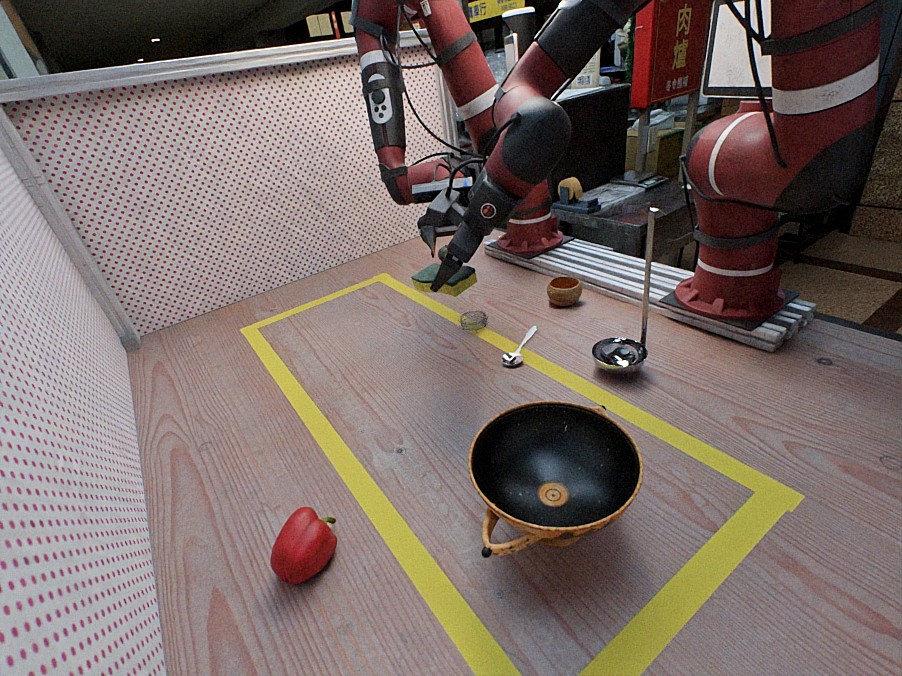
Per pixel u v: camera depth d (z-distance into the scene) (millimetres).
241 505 754
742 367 870
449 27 968
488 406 877
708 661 482
